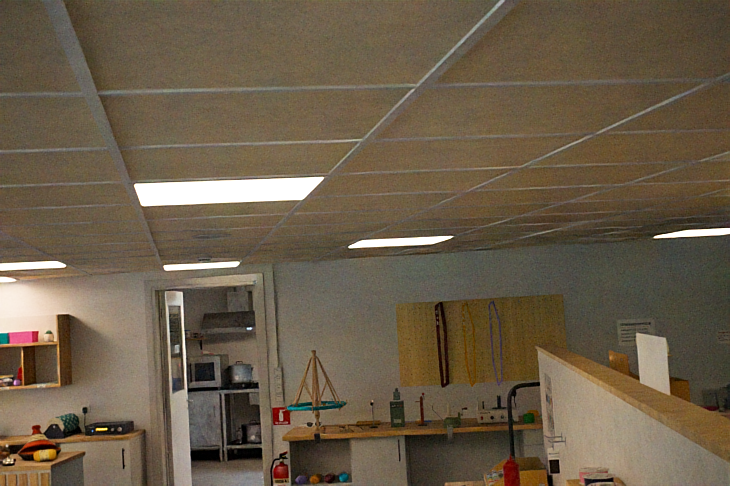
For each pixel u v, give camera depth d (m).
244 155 2.766
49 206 3.677
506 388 8.657
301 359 8.829
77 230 4.679
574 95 2.204
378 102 2.156
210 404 13.135
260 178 3.202
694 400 8.511
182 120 2.225
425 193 3.930
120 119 2.174
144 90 1.906
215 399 13.133
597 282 8.637
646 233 7.645
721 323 8.526
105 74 1.772
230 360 13.739
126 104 2.027
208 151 2.663
